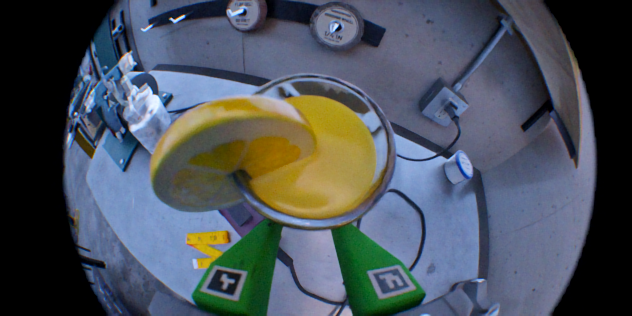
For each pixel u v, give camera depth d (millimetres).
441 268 321
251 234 87
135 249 146
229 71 432
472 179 522
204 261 209
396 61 335
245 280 50
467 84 309
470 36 204
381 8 234
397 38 284
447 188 450
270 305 214
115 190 163
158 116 199
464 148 501
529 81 176
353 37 283
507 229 362
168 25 234
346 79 415
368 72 382
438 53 278
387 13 240
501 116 326
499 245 372
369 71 378
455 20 192
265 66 414
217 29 299
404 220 360
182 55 361
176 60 376
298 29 310
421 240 346
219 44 345
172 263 182
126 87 105
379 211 354
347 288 73
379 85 407
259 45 354
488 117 355
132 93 125
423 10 207
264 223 105
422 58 305
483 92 302
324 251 287
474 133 429
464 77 283
